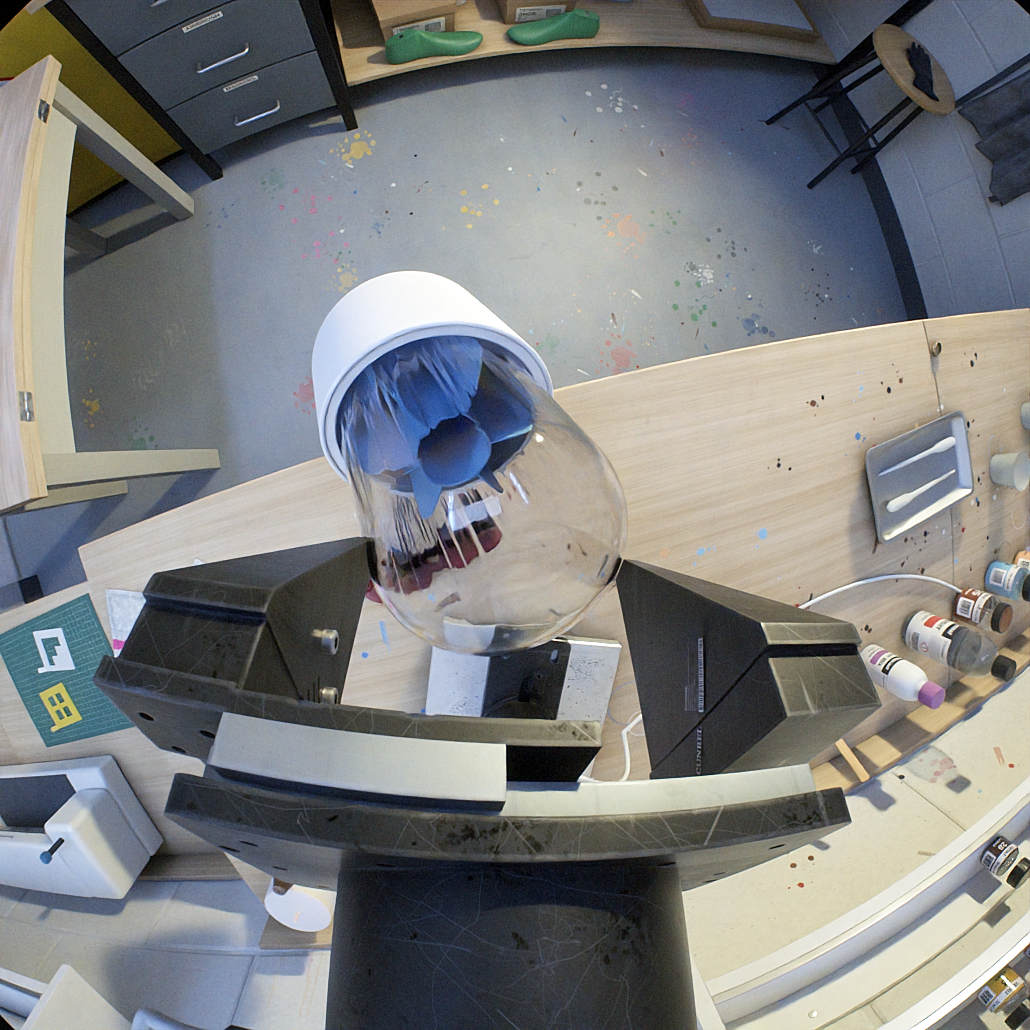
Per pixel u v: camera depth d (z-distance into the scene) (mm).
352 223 1208
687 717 112
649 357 1351
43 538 1215
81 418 1184
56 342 633
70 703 580
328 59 828
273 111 912
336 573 120
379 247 1228
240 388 1242
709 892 444
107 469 764
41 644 562
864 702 78
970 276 1081
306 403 1271
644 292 1323
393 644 471
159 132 905
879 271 1387
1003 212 854
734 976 273
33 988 202
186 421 1235
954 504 505
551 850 53
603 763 515
